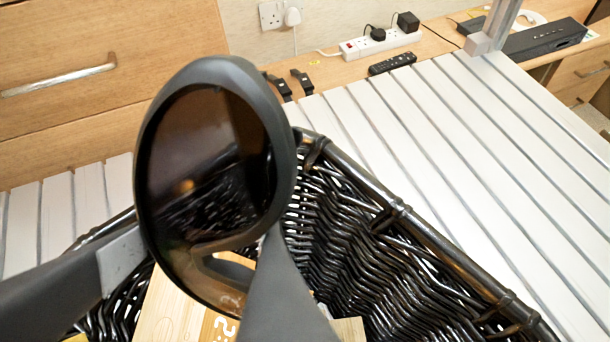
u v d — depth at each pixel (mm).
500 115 687
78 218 578
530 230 548
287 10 1130
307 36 1250
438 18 1344
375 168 622
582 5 1376
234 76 117
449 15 1354
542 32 1181
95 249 126
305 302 82
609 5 1264
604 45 1277
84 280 117
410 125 677
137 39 613
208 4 615
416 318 341
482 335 279
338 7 1210
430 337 344
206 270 149
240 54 1201
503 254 533
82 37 576
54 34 556
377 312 389
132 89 679
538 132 661
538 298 493
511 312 263
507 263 531
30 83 566
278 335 69
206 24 640
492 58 785
